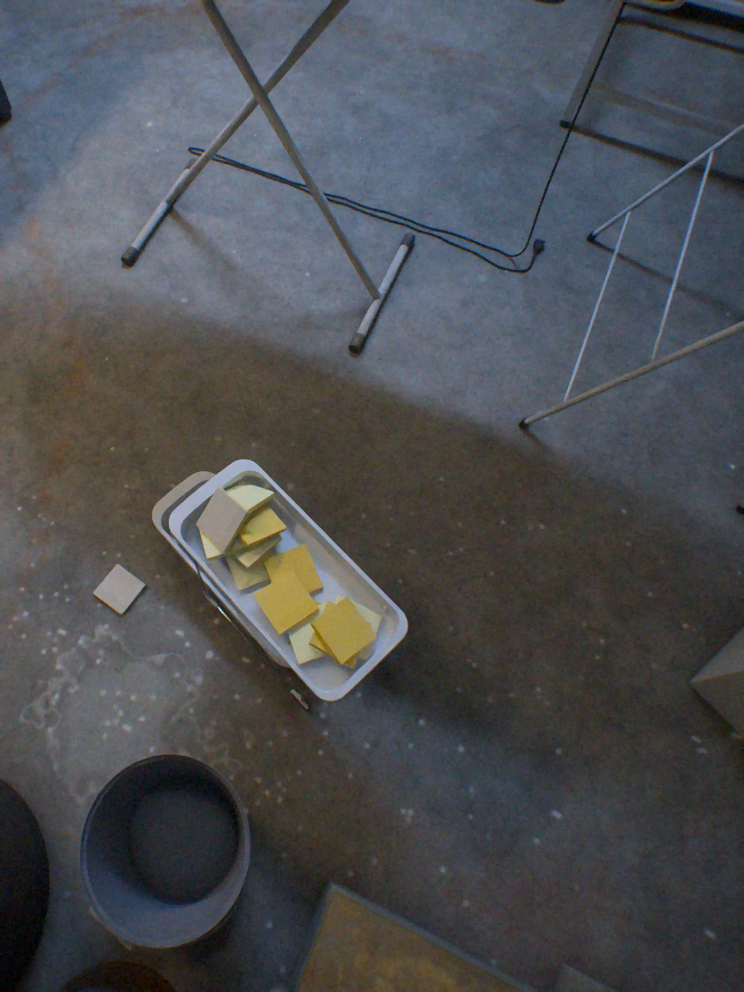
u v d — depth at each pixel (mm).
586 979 1059
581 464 1531
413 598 1412
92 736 1310
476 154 1923
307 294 1731
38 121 1994
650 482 1512
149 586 1428
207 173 1904
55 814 1256
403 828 1240
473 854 1222
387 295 1727
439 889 1201
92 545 1466
